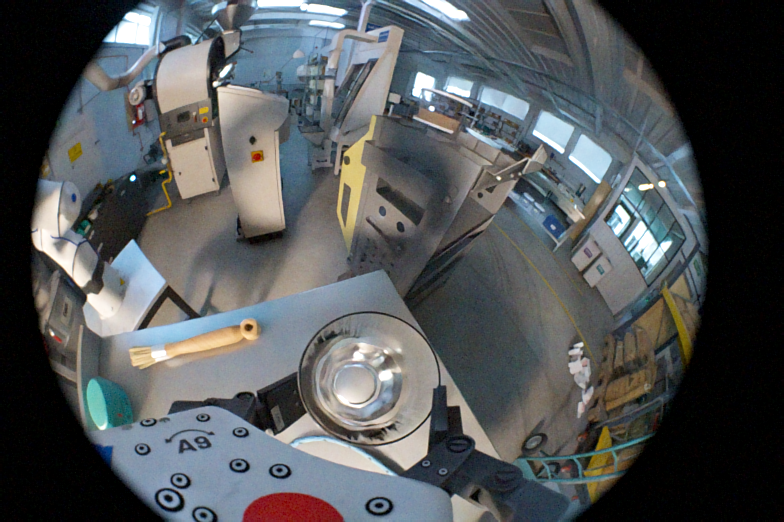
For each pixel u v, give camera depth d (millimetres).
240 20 556
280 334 178
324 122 1844
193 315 454
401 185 424
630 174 979
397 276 659
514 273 1713
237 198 1008
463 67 5587
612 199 1522
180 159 1111
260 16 1959
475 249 1829
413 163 428
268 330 177
